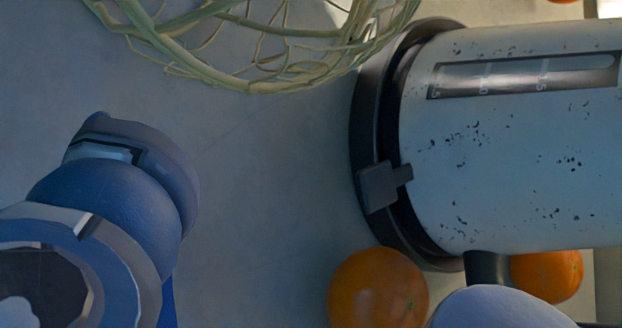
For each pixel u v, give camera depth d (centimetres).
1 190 29.7
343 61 45.8
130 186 10.2
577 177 38.1
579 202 38.8
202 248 37.0
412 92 44.3
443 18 50.3
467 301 8.3
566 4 70.6
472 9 57.6
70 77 32.2
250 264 39.4
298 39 42.9
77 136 11.2
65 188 10.0
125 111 34.1
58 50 31.8
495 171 40.7
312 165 43.3
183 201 11.2
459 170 42.0
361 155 44.8
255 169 39.9
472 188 41.9
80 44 32.6
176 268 35.8
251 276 39.4
